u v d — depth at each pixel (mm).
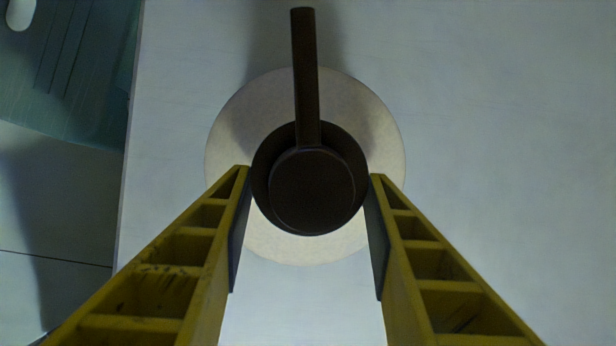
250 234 147
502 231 280
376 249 102
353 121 139
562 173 277
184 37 263
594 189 279
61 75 507
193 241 90
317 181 97
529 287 284
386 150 144
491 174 276
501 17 267
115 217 793
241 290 278
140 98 265
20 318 806
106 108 515
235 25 263
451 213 278
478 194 277
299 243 144
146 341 66
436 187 276
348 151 117
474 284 80
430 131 272
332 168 97
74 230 793
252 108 141
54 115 509
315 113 100
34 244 793
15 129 773
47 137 776
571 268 283
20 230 790
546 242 281
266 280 278
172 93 265
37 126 509
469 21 267
